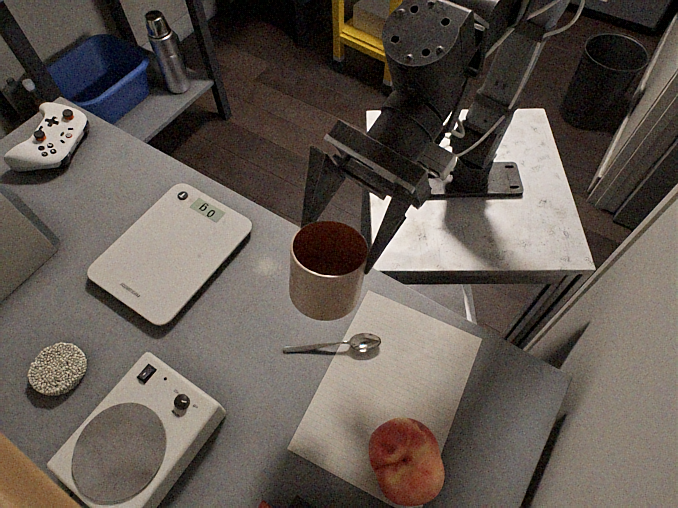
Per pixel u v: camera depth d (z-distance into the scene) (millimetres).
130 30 2092
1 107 1781
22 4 1752
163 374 612
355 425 622
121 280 722
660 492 349
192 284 716
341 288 466
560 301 875
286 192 1918
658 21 2302
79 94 1916
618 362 576
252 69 2319
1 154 888
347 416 628
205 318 706
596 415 553
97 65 1932
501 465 594
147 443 565
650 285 612
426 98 412
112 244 757
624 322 634
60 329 702
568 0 617
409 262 788
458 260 788
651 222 789
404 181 420
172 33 1729
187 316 708
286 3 2602
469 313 1466
